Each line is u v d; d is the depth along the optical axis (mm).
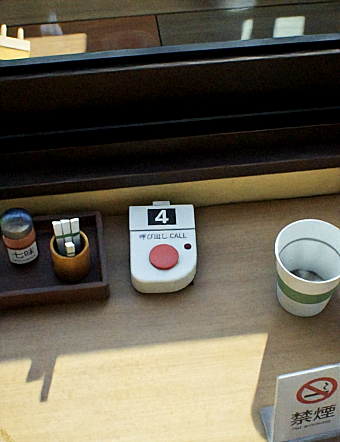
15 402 792
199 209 931
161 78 861
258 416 787
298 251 854
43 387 801
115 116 889
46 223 893
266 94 900
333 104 905
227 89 886
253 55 862
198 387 804
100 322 844
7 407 788
